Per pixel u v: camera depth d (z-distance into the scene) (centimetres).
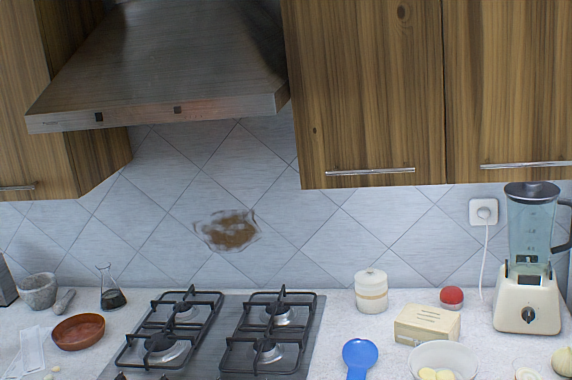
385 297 163.9
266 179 172.1
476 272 169.7
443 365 136.6
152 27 128.8
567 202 137.6
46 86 137.4
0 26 134.0
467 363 132.7
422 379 125.2
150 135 174.4
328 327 161.2
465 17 113.4
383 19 116.8
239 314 171.8
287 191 172.2
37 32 132.7
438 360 137.1
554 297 141.2
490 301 163.1
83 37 151.5
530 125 118.5
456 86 118.7
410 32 116.6
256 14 144.4
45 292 184.7
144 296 189.9
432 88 119.9
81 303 189.7
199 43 123.1
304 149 130.4
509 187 142.7
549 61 113.1
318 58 122.3
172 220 183.8
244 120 166.7
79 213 190.1
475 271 169.7
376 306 163.2
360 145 127.5
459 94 119.2
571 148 118.4
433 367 136.7
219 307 176.9
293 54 123.1
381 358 145.1
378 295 162.0
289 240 178.1
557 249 142.7
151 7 132.0
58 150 143.3
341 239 174.5
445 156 126.8
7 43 135.3
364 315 164.7
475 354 130.9
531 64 114.1
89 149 153.4
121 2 135.3
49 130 125.5
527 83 115.6
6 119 143.1
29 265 202.9
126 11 133.4
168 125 172.0
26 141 144.3
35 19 131.6
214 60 119.9
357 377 138.0
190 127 170.9
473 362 130.9
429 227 167.5
